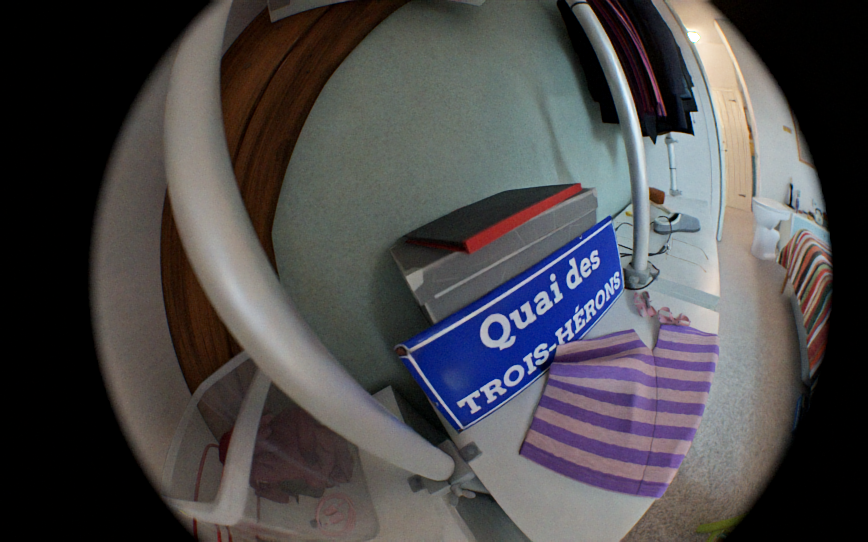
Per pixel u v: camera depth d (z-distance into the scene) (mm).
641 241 365
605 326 360
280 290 89
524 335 295
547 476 177
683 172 840
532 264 297
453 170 425
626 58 270
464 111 392
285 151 226
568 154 600
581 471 161
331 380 104
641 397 201
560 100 525
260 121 177
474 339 266
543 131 520
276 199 259
